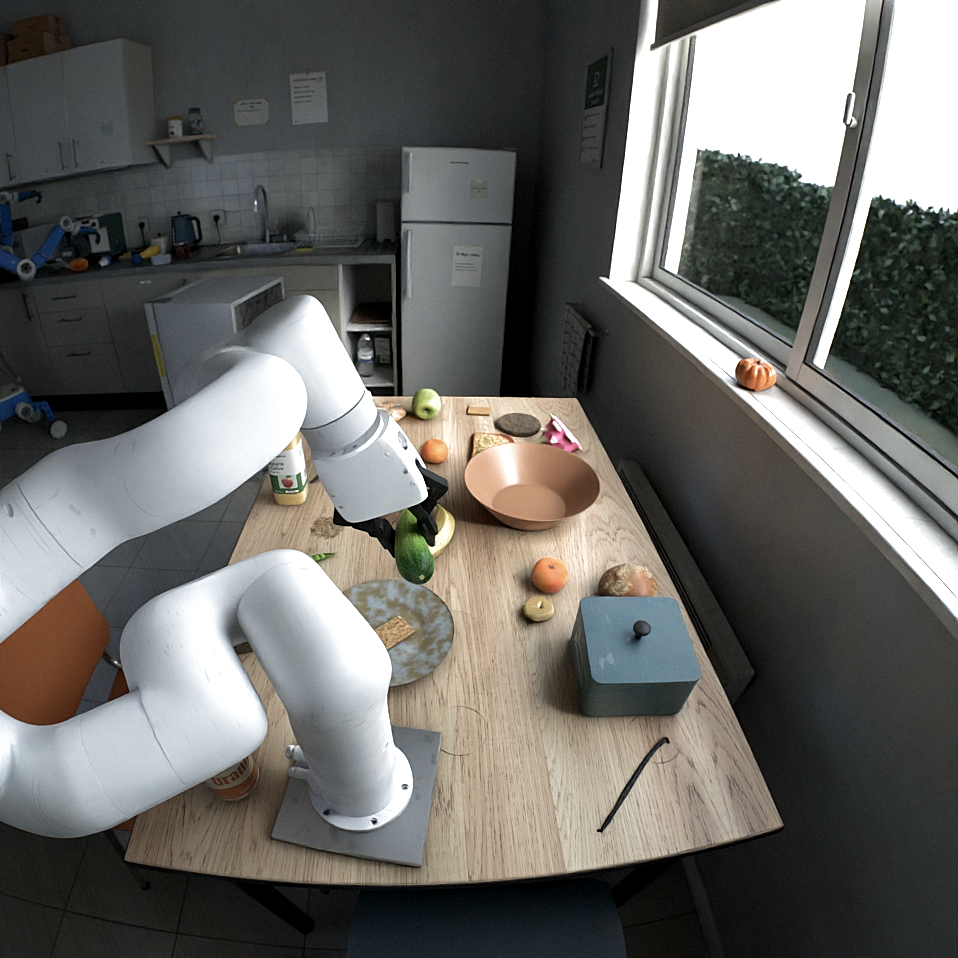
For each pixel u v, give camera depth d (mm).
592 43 1685
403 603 800
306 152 2649
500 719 640
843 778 595
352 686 353
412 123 2632
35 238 2414
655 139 1454
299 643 360
